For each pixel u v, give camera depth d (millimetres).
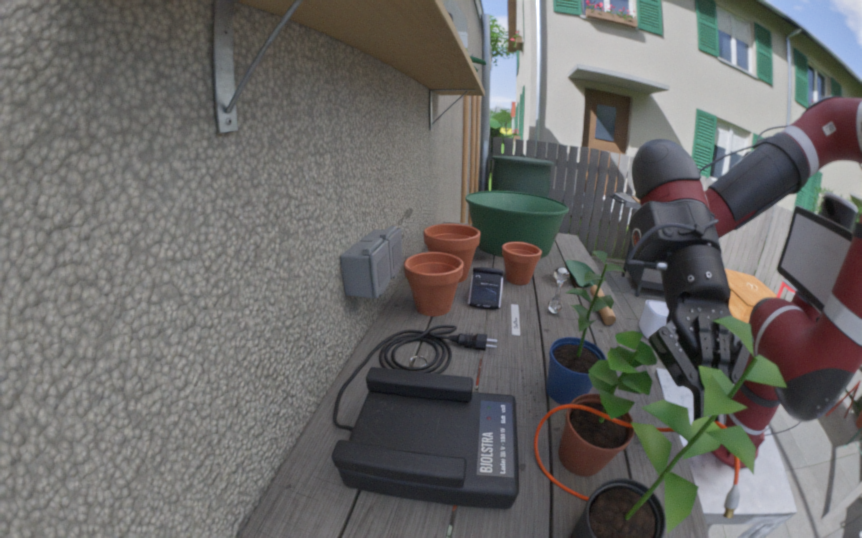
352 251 501
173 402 207
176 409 210
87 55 69
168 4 104
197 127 189
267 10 196
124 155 132
